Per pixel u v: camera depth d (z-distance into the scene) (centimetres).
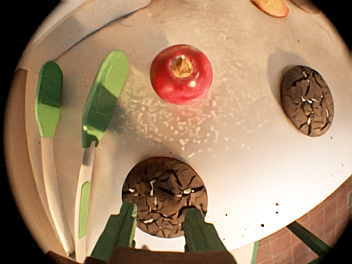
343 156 14.9
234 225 15.5
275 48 16.4
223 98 16.4
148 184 14.5
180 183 14.7
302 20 16.4
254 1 16.2
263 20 16.7
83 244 14.9
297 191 15.3
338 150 15.1
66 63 18.0
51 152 15.6
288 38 16.3
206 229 9.1
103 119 15.2
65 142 17.2
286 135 15.7
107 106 15.0
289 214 15.1
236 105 16.3
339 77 15.5
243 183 15.8
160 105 16.7
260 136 15.9
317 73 14.5
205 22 17.1
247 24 16.7
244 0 17.0
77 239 13.6
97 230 16.3
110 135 16.9
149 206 14.3
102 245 5.8
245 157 15.9
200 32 17.0
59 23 11.5
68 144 17.2
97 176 16.7
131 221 8.9
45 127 14.5
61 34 14.1
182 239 15.7
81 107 17.3
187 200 14.5
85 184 14.2
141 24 17.6
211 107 16.4
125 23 17.8
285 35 16.4
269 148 15.8
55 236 18.9
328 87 14.3
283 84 15.1
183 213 14.2
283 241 97.1
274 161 15.7
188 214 11.5
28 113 18.2
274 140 15.8
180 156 16.3
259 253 97.9
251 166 15.8
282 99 15.4
